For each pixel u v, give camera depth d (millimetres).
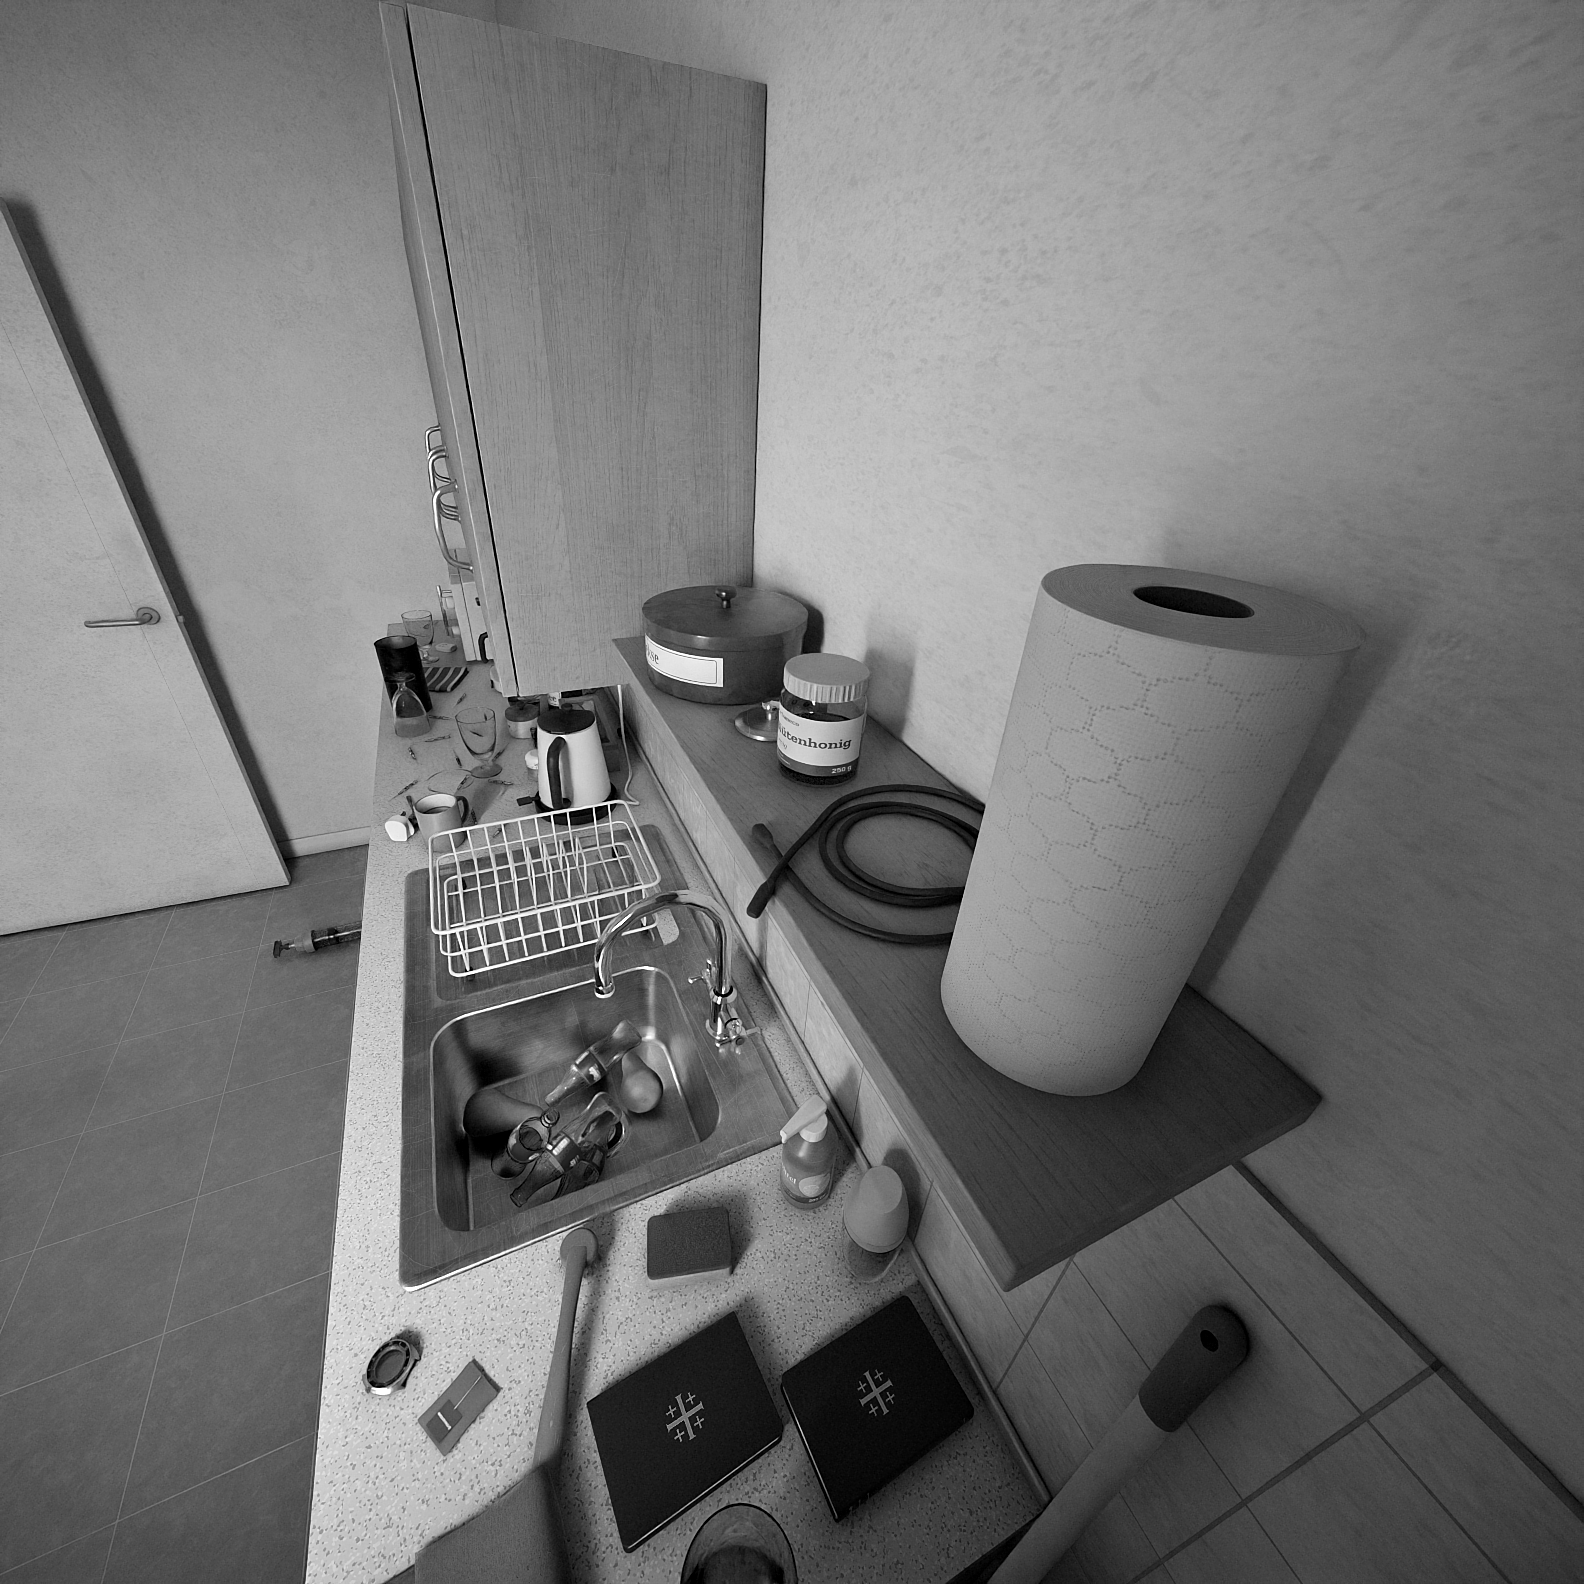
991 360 466
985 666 526
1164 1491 497
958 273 480
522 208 634
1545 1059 269
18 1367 1381
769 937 1095
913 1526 626
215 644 2296
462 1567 579
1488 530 257
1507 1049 280
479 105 590
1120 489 395
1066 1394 585
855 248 582
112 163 1708
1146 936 282
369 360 2093
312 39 1738
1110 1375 528
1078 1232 286
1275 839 350
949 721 580
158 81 1674
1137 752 245
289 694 2461
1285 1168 376
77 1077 1910
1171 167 338
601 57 606
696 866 1409
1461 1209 304
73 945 2305
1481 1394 310
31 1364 1386
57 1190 1662
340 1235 800
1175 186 338
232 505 2133
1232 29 304
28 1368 1381
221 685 2362
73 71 1617
